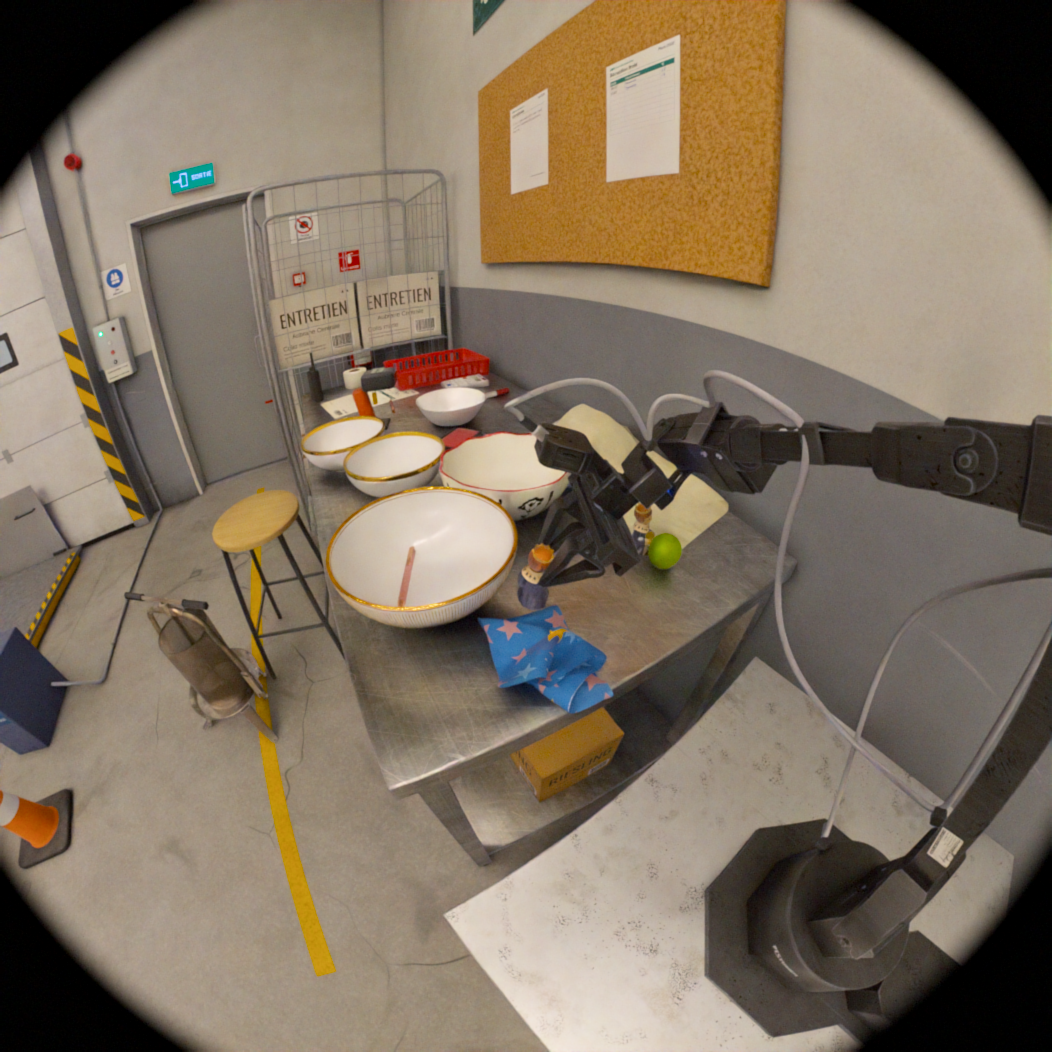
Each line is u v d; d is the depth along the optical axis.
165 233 1.577
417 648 0.489
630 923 0.238
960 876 0.178
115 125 0.932
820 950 0.143
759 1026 0.139
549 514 0.476
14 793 0.649
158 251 1.616
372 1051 0.423
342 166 1.853
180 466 2.365
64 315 1.272
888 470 0.141
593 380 0.324
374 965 0.613
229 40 0.964
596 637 0.503
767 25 0.240
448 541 0.601
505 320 1.318
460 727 0.403
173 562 1.915
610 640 0.498
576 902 0.260
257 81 1.216
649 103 0.473
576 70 0.547
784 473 0.617
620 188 0.645
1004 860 0.167
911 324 0.333
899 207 0.274
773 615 0.713
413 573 0.573
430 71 1.084
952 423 0.101
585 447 0.369
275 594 1.753
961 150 0.175
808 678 0.651
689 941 0.215
